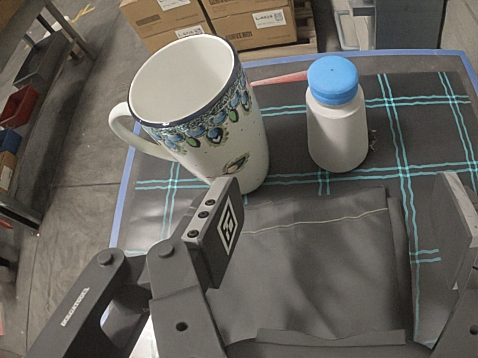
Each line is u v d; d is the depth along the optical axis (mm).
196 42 223
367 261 247
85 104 2096
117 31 2429
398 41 467
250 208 301
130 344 81
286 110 346
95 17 2766
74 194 1751
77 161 1862
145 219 341
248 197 316
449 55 314
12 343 1441
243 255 283
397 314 219
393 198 262
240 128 216
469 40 326
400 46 477
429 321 214
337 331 231
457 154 265
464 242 68
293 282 253
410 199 265
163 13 1419
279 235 275
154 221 336
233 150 227
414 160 279
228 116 199
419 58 325
